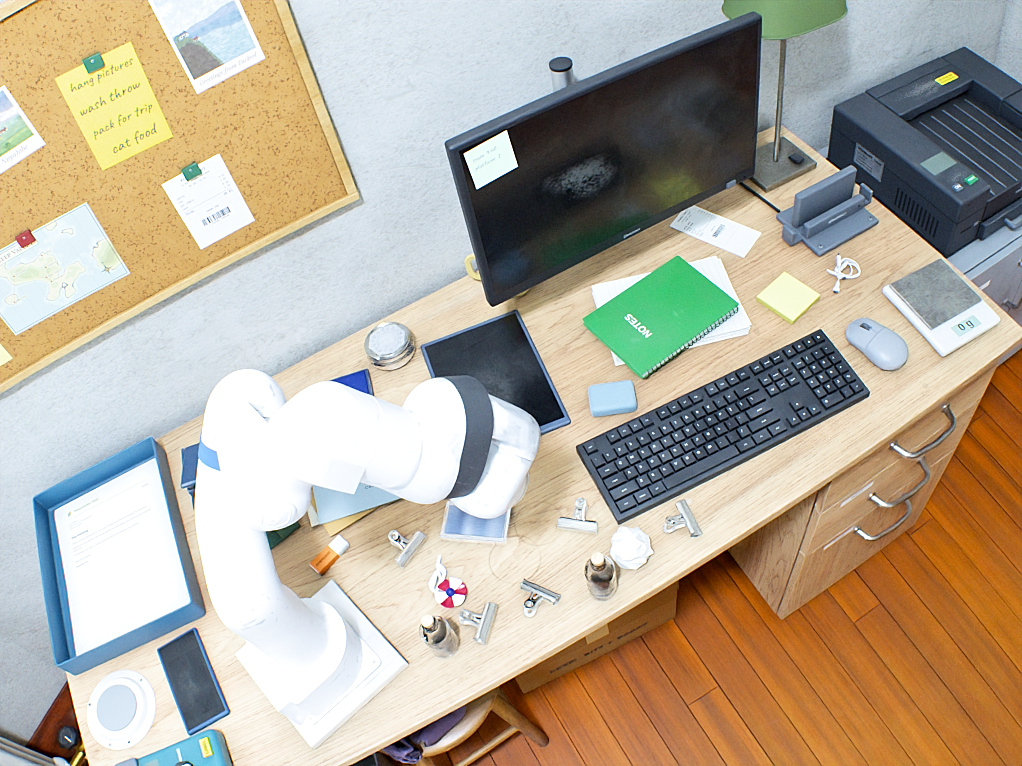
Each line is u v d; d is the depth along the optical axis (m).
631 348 1.285
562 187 1.133
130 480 1.312
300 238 1.266
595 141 1.102
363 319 1.451
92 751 1.048
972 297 1.234
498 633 1.078
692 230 1.446
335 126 1.159
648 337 1.292
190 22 0.932
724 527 1.112
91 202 1.029
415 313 1.437
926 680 1.599
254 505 0.714
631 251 1.440
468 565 1.144
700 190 1.278
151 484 1.301
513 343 1.350
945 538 1.779
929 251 1.334
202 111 1.026
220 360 1.353
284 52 1.026
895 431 1.153
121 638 1.103
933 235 1.478
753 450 1.160
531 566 1.127
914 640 1.658
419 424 0.775
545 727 1.701
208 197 1.118
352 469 0.720
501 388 1.301
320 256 1.310
